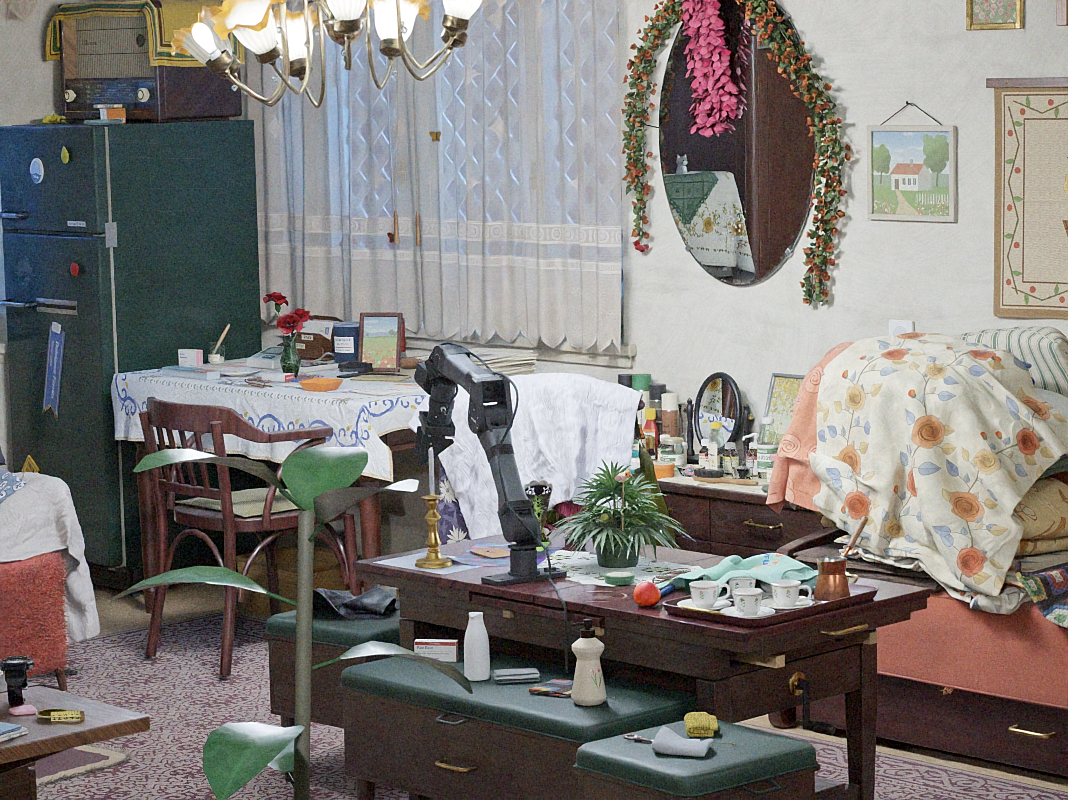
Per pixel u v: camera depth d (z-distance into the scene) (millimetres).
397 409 7861
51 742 3989
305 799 2573
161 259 8986
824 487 6833
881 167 7474
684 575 5823
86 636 7728
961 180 7291
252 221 9237
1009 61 7138
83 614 7728
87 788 6603
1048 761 6468
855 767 5912
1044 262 7114
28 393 9192
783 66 7631
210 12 6311
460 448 7302
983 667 6533
